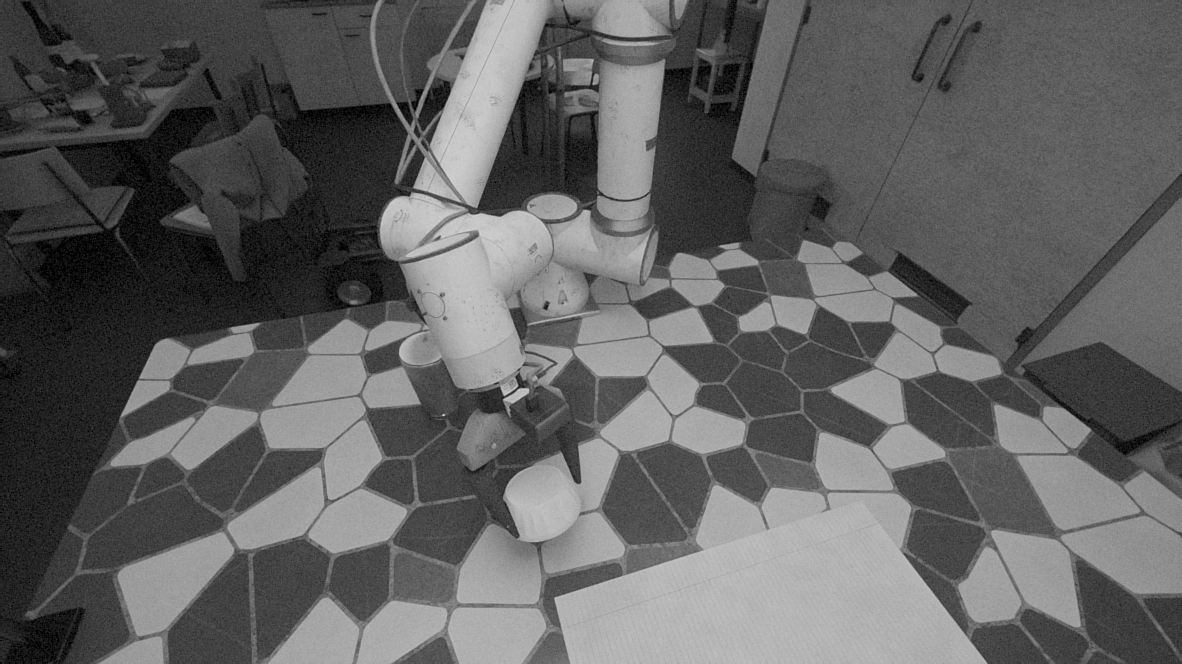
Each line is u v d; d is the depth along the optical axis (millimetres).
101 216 2120
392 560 646
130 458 754
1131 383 1518
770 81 3058
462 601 610
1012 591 626
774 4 2893
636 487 728
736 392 866
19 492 1672
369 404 836
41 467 1743
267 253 2747
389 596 613
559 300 984
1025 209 1860
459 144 547
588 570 639
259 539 664
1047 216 1797
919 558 656
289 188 2186
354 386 865
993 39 1846
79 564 637
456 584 625
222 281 2553
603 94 676
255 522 681
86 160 2956
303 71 3985
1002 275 1985
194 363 902
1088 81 1611
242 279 2124
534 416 440
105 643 572
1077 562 654
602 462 758
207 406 829
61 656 555
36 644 555
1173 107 1442
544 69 2188
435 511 696
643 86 648
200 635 580
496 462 756
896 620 600
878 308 1042
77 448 1802
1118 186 1593
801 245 1220
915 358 933
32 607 599
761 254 1189
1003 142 1884
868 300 1062
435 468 747
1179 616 607
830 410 839
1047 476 749
